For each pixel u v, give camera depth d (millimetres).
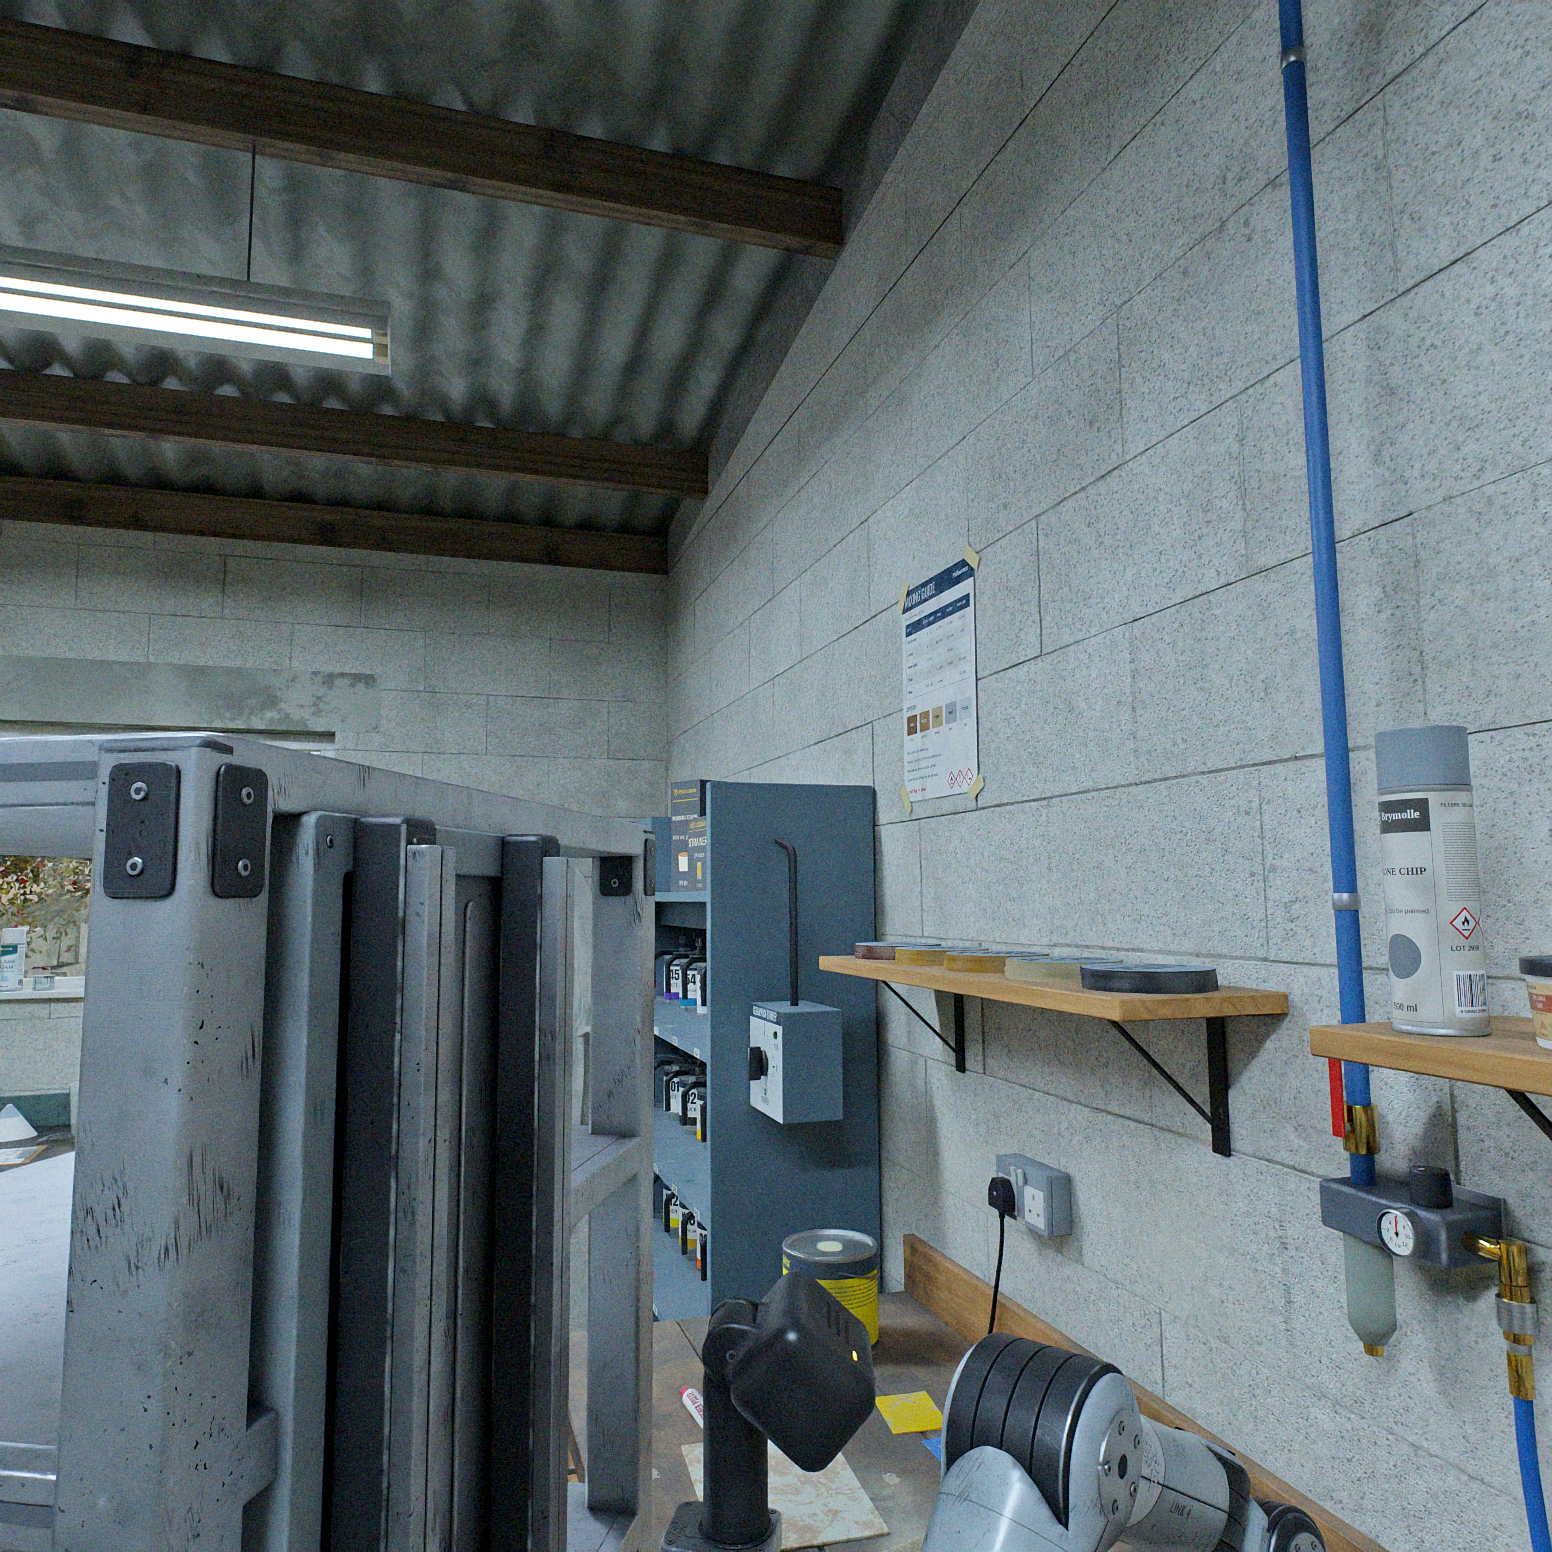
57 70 2110
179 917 348
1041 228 1761
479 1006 543
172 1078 342
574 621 4217
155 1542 328
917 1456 1442
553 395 3437
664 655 4312
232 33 2178
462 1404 509
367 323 2183
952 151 2064
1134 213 1529
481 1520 531
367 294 2963
